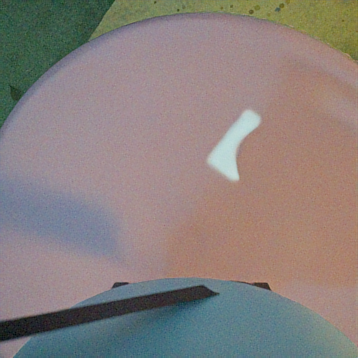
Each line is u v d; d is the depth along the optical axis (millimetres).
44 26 1148
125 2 251
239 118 118
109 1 1092
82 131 131
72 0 1120
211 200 122
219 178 121
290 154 115
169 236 126
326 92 112
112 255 131
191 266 125
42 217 137
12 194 140
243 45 117
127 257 130
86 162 132
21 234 140
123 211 129
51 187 136
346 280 113
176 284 63
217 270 123
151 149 126
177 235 125
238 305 55
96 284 134
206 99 120
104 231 132
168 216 126
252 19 118
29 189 138
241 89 117
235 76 118
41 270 139
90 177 132
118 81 127
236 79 118
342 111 111
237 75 118
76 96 131
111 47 127
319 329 55
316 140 113
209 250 123
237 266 121
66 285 136
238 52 117
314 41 114
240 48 117
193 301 55
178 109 123
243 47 117
